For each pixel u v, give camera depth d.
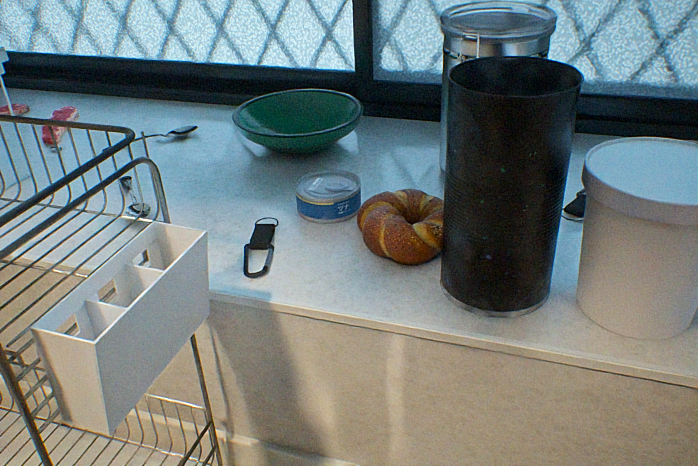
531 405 0.538
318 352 0.589
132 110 1.027
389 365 0.568
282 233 0.675
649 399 0.496
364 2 0.881
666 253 0.457
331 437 0.648
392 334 0.547
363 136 0.892
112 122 0.984
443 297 0.567
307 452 0.674
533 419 0.546
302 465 0.674
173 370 0.676
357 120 0.820
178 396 0.698
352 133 0.903
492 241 0.502
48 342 0.397
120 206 0.744
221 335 0.621
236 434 0.699
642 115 0.840
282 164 0.824
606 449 0.537
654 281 0.473
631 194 0.443
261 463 0.697
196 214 0.719
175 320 0.482
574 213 0.674
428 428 0.594
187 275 0.481
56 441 0.768
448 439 0.593
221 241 0.666
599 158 0.500
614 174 0.475
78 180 0.810
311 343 0.586
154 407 0.724
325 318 0.560
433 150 0.841
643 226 0.453
